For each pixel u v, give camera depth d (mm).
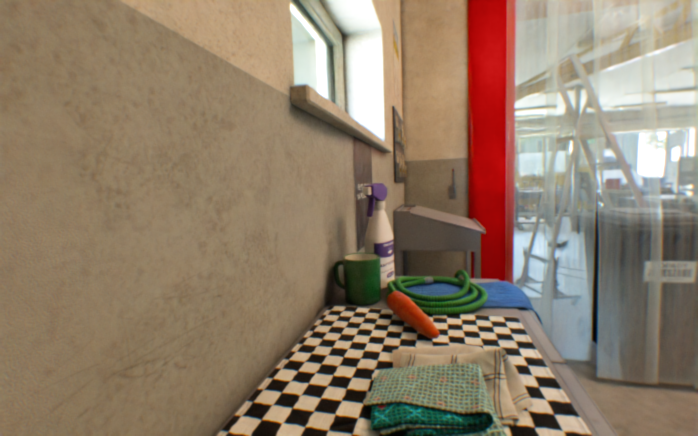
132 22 271
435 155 2498
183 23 326
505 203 2395
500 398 377
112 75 254
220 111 381
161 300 296
